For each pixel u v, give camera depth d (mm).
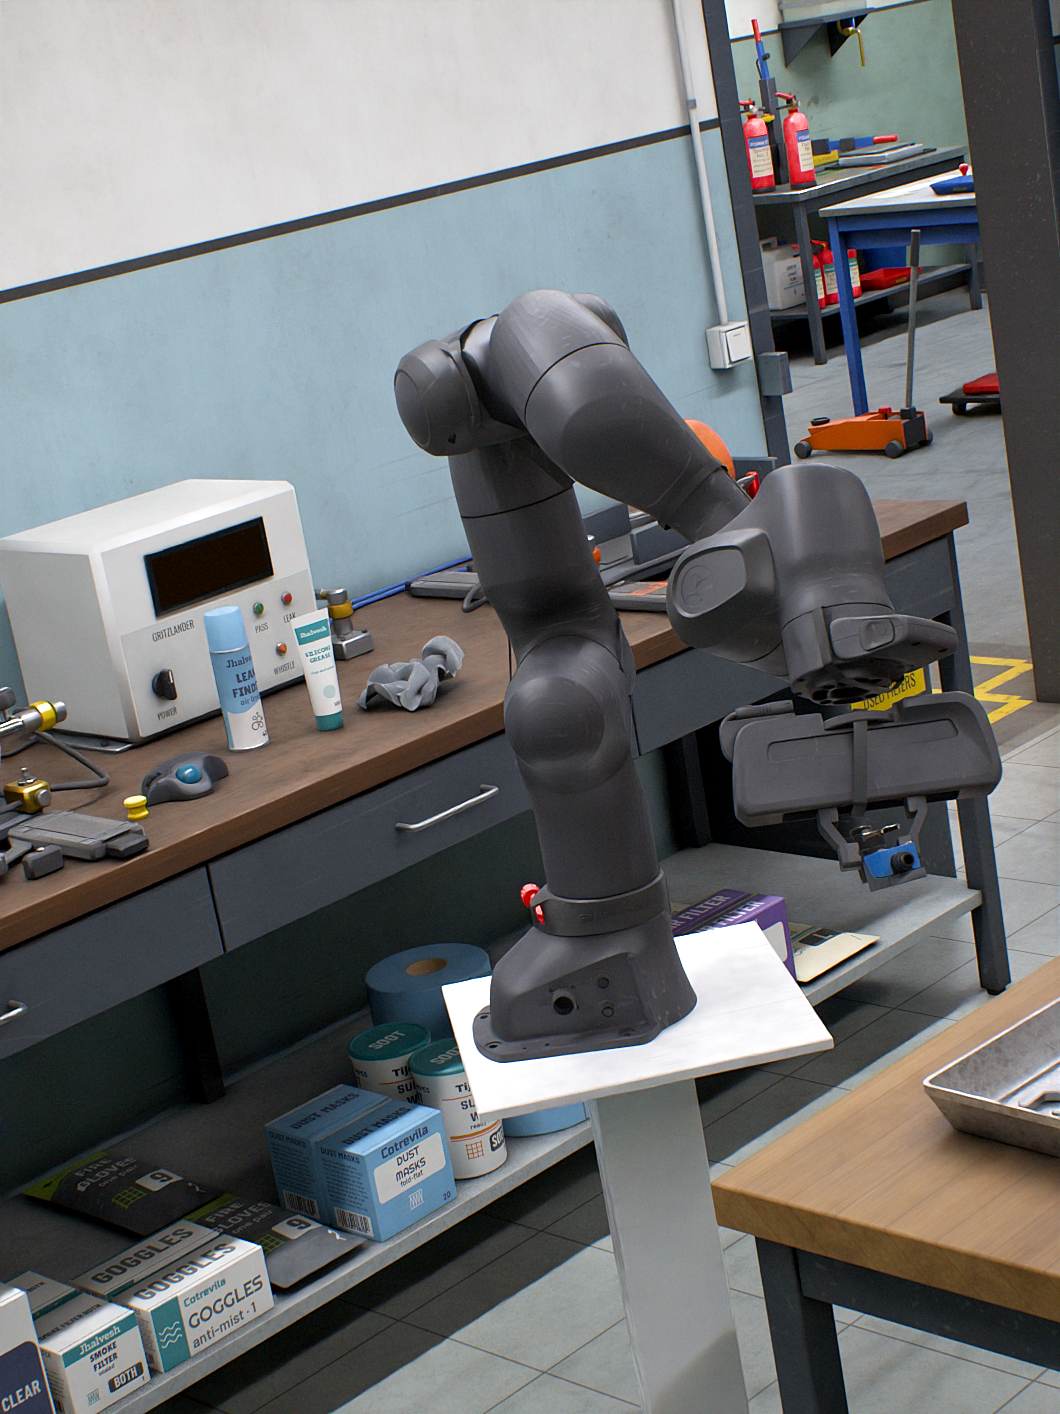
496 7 4547
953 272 12153
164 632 3734
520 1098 2440
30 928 3120
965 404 9861
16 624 3834
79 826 3309
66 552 3686
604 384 2164
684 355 4949
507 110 4583
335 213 4325
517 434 2341
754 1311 3674
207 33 4118
